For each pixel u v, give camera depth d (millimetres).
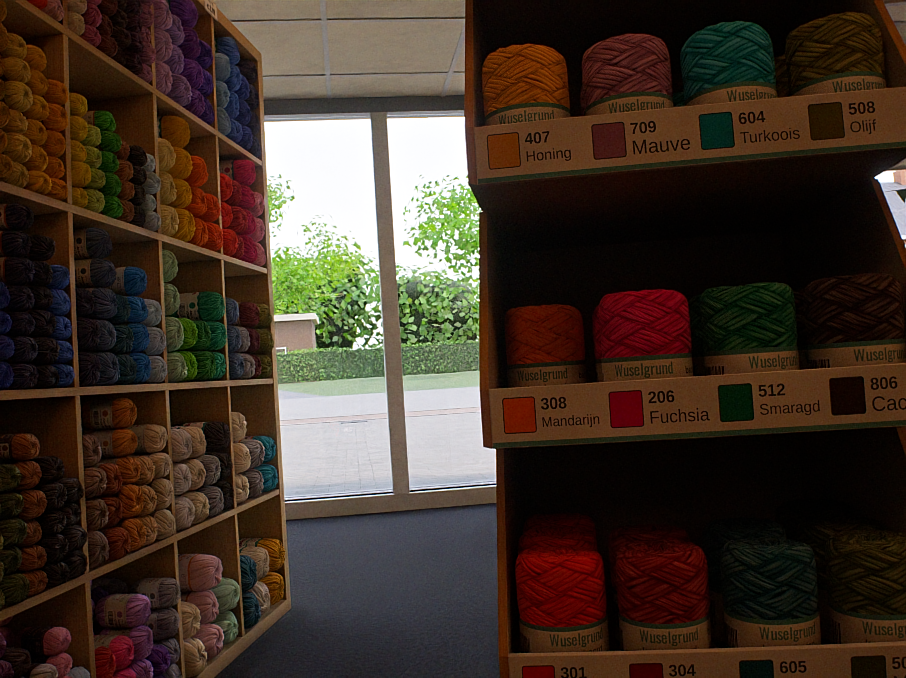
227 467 2119
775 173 716
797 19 926
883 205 731
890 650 634
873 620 651
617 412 672
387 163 4317
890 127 647
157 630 1736
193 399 2179
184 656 1823
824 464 951
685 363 690
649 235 1037
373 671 1931
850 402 645
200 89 2135
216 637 1969
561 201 786
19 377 1313
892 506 754
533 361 782
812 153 655
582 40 958
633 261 1088
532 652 696
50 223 1490
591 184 718
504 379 888
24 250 1344
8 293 1302
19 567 1300
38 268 1379
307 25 3387
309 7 3221
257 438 2425
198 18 2215
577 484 1088
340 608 2487
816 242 924
